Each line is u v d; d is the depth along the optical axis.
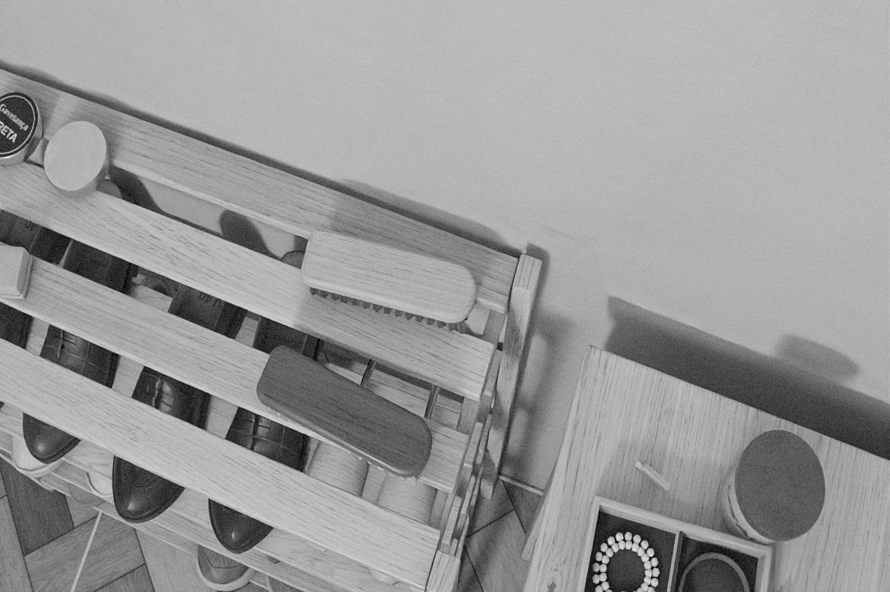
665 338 0.993
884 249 0.720
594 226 0.862
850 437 1.021
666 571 0.838
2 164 0.975
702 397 0.896
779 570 0.844
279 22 0.778
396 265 0.900
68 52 0.955
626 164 0.764
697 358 1.004
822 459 0.876
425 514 1.069
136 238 0.950
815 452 0.878
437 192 0.919
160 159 0.979
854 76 0.584
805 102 0.623
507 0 0.656
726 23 0.593
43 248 1.150
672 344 0.999
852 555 0.847
